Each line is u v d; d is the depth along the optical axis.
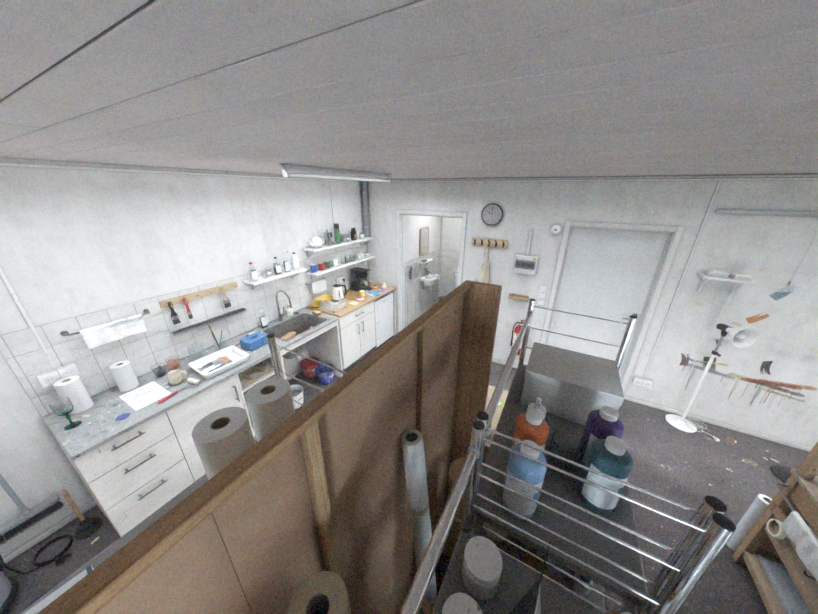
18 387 1.772
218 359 2.523
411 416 1.099
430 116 0.634
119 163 1.926
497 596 0.579
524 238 3.372
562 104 0.538
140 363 2.284
